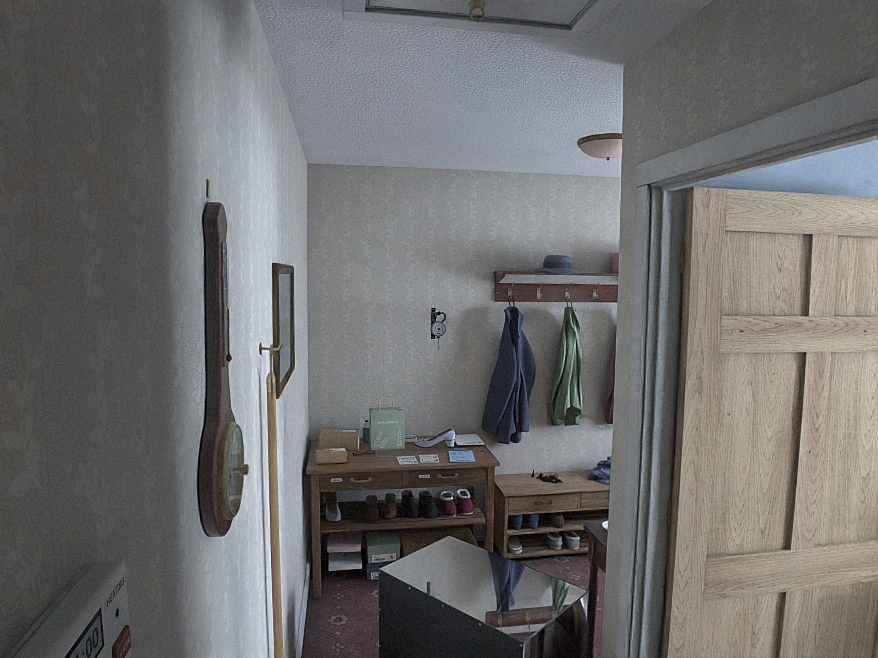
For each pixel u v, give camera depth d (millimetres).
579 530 3937
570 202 3794
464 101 2223
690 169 1436
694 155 1418
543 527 3625
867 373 1766
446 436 3459
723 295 1676
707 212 1634
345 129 2672
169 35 735
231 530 1155
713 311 1660
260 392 1581
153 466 686
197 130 892
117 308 579
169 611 733
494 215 3715
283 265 2005
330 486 3082
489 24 1498
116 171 572
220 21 1036
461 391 3769
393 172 3586
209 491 893
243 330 1318
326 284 3571
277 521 1609
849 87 957
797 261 1701
